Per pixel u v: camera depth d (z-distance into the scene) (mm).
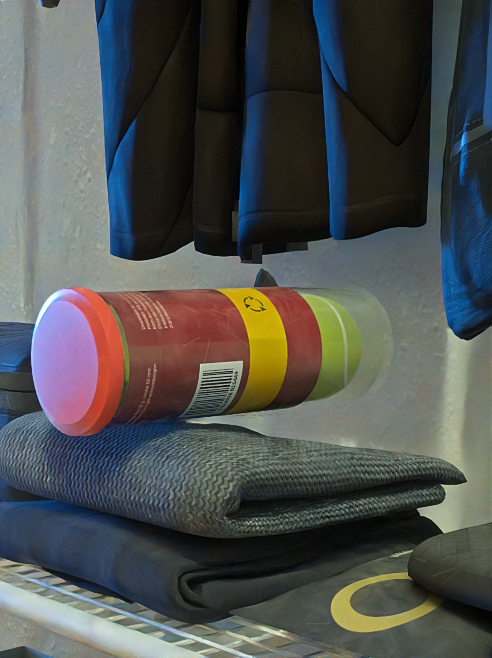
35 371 738
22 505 807
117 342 690
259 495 693
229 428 870
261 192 930
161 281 1208
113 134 1027
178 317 725
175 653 655
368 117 823
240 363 744
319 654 660
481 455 941
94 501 738
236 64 969
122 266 1252
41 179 1349
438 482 797
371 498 746
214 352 732
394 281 996
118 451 730
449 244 801
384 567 662
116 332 691
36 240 1361
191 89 1003
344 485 729
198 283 1169
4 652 1239
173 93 996
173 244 1019
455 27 942
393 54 815
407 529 796
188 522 681
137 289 1236
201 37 974
